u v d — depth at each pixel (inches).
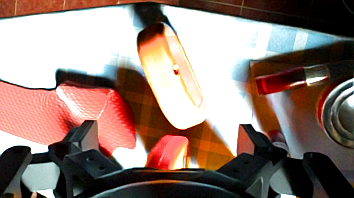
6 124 19.75
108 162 4.79
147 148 18.06
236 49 15.95
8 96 19.30
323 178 4.90
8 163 5.01
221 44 16.06
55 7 54.91
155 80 13.40
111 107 17.88
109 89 17.10
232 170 4.70
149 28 13.97
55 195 5.75
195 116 13.92
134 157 18.35
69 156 4.93
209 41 16.16
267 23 15.46
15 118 19.49
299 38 15.19
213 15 15.92
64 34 17.85
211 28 16.02
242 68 16.06
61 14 17.69
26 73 18.90
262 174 4.92
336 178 4.90
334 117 14.05
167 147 14.18
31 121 19.26
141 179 4.16
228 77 16.30
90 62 17.83
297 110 15.83
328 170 5.16
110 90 17.07
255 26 15.53
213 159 17.32
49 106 18.74
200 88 16.23
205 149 17.31
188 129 17.31
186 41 16.42
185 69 14.85
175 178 4.87
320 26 46.24
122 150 18.44
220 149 17.12
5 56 19.01
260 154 5.71
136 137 18.08
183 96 13.33
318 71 14.31
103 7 17.13
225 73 16.30
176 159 13.54
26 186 5.50
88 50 17.71
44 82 18.73
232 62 16.11
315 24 46.34
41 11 55.65
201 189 2.70
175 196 2.55
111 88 17.84
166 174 4.98
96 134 7.41
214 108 16.77
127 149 18.26
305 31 15.12
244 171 4.66
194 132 17.26
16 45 18.69
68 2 54.20
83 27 17.52
